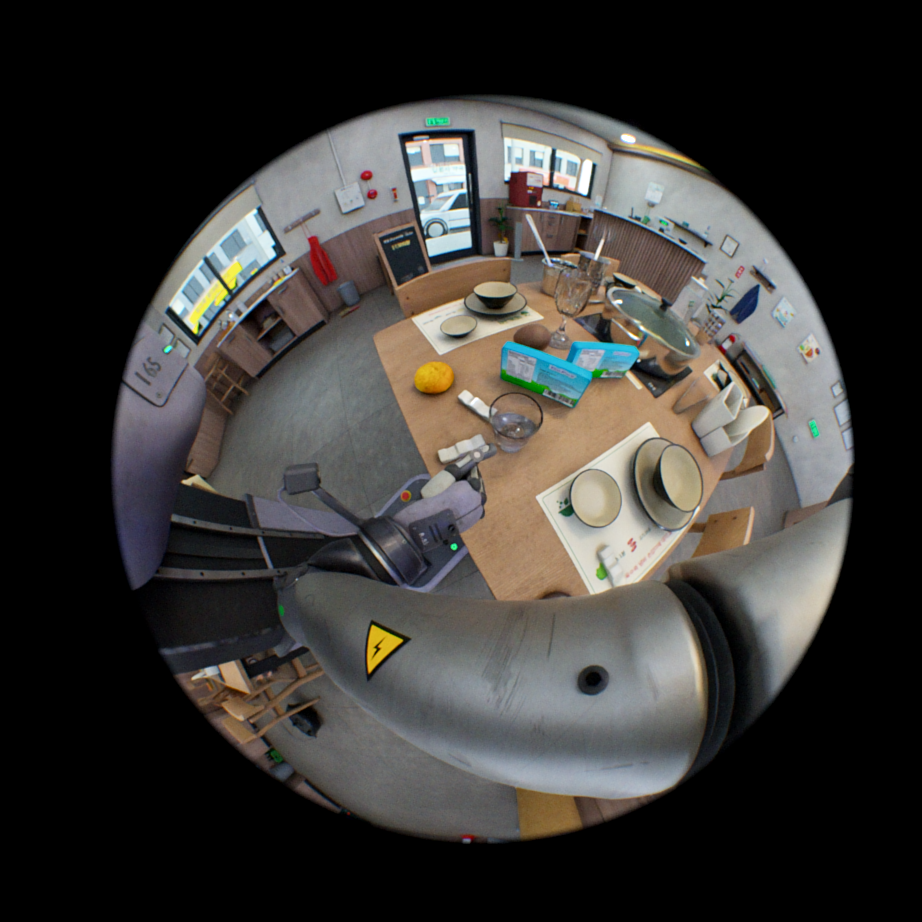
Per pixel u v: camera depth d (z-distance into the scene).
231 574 0.099
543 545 0.257
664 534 0.244
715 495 0.905
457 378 0.354
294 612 0.069
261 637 0.091
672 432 0.300
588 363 0.305
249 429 1.345
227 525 0.130
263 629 0.096
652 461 0.277
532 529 0.265
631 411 0.317
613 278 0.466
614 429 0.306
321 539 0.322
